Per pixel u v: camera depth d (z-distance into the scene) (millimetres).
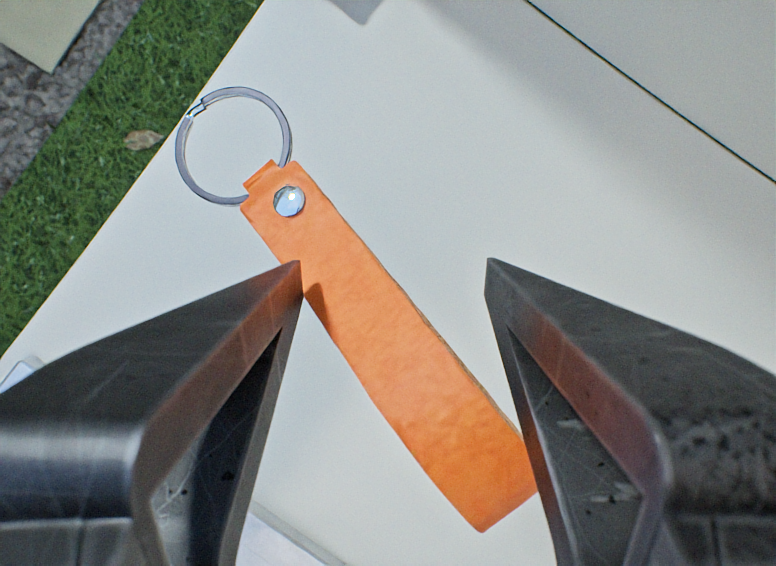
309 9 349
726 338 364
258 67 347
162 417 78
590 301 111
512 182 356
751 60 292
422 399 129
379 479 354
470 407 127
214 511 107
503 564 358
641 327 99
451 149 354
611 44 343
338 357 351
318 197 156
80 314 344
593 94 358
